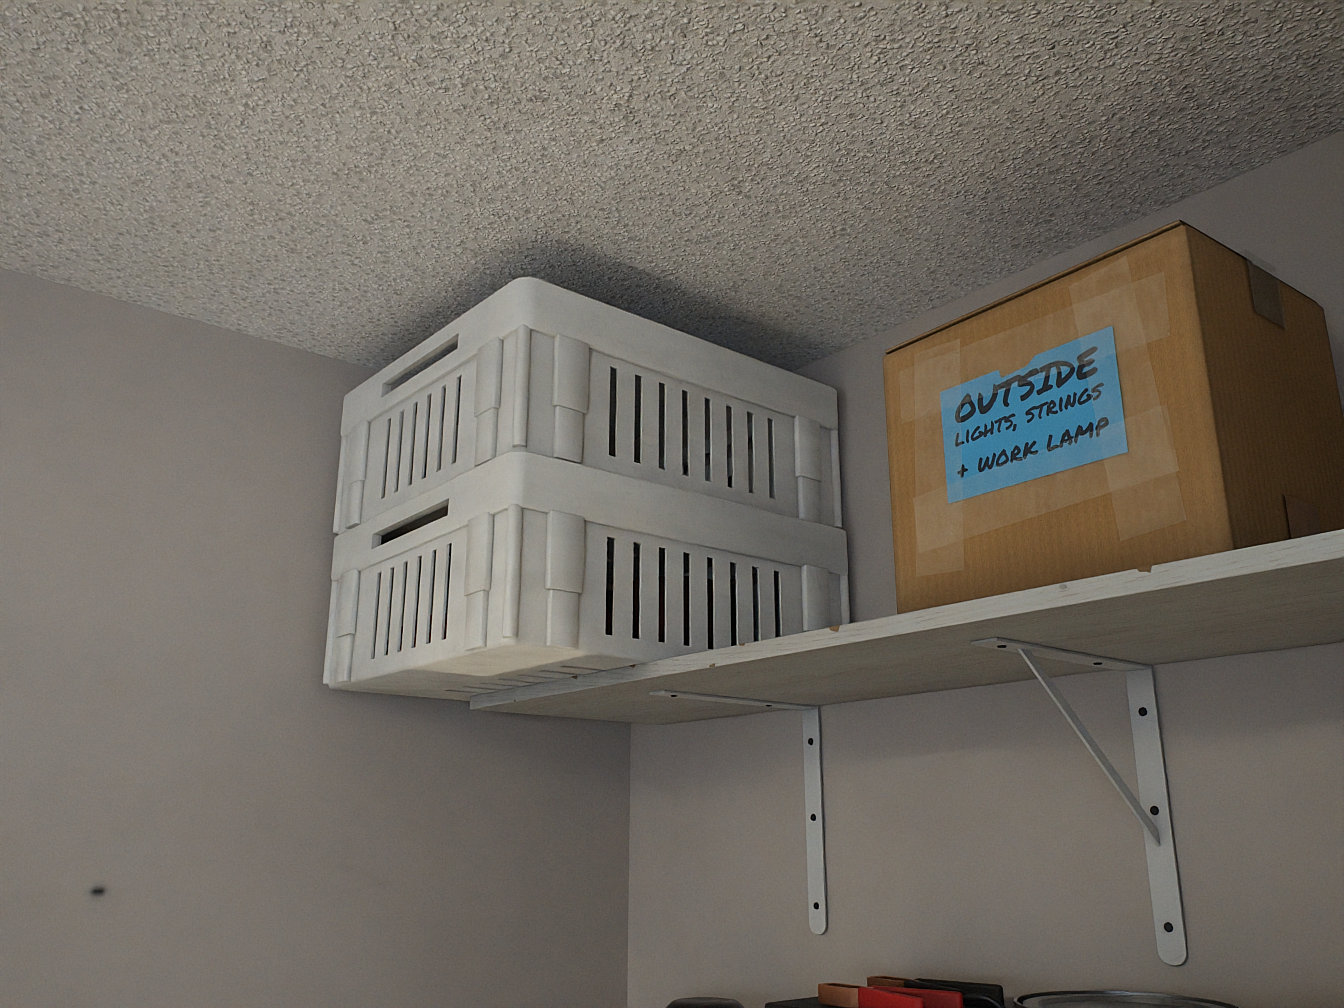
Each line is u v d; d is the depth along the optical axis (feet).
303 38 2.787
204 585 4.099
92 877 3.662
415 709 4.517
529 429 3.451
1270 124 3.117
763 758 4.466
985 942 3.544
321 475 4.486
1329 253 3.109
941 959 3.658
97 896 3.659
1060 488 2.657
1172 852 3.121
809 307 4.191
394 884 4.299
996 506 2.797
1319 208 3.153
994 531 2.789
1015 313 2.855
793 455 4.227
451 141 3.198
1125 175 3.357
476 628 3.352
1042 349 2.766
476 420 3.650
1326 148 3.169
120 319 4.122
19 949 3.492
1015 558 2.724
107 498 3.954
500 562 3.356
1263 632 2.755
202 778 3.945
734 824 4.525
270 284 4.022
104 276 3.966
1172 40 2.791
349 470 4.324
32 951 3.512
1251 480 2.425
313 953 4.051
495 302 3.646
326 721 4.274
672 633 3.631
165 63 2.878
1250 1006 2.911
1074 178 3.373
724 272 3.933
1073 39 2.788
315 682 4.280
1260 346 2.611
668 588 3.664
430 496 3.754
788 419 4.254
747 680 3.591
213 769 3.975
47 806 3.627
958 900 3.649
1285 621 2.616
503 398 3.537
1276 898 2.910
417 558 3.805
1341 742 2.859
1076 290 2.718
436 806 4.480
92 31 2.764
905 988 3.207
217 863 3.914
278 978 3.956
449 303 4.163
